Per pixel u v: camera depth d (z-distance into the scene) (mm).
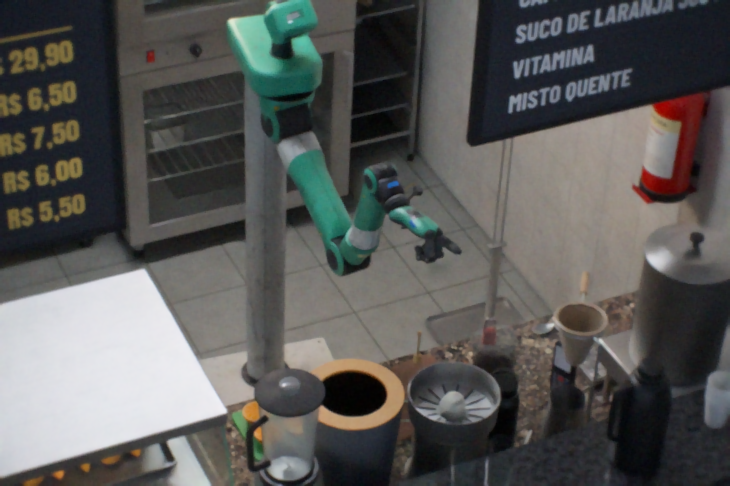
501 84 3210
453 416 4115
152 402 3642
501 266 6455
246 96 4805
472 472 3992
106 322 3847
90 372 3712
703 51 3390
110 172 2940
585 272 4267
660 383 3869
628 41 3286
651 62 3346
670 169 5019
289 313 6190
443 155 6804
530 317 6220
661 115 4932
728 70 3453
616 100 3365
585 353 4161
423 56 6756
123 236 6522
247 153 4920
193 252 6457
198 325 6119
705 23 3347
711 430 4134
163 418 3604
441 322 6167
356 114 6747
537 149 6051
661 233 4233
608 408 4522
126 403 3637
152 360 3750
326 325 6144
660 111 4929
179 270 6367
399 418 4078
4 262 6369
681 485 3982
